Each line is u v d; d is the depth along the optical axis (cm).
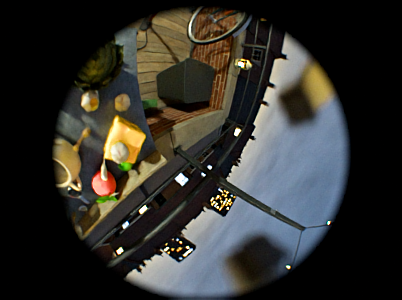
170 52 39.6
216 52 42.5
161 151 50.3
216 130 328.4
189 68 37.0
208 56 51.1
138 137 16.1
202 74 49.2
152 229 22.6
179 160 219.3
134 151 16.7
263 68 36.4
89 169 7.8
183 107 98.0
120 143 10.8
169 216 29.9
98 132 9.1
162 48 29.1
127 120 16.6
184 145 69.5
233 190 43.1
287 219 21.8
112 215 66.1
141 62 30.0
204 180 46.8
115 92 8.3
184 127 56.8
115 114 12.0
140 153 27.5
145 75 46.0
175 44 31.8
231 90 79.8
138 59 24.4
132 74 8.8
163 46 27.2
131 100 14.1
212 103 102.4
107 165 14.9
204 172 52.3
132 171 25.0
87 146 6.5
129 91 11.8
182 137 61.4
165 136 46.7
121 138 11.9
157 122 62.8
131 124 16.3
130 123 16.4
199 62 37.0
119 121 10.3
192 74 43.1
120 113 13.3
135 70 8.5
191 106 103.4
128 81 9.4
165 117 70.9
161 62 45.5
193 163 55.1
